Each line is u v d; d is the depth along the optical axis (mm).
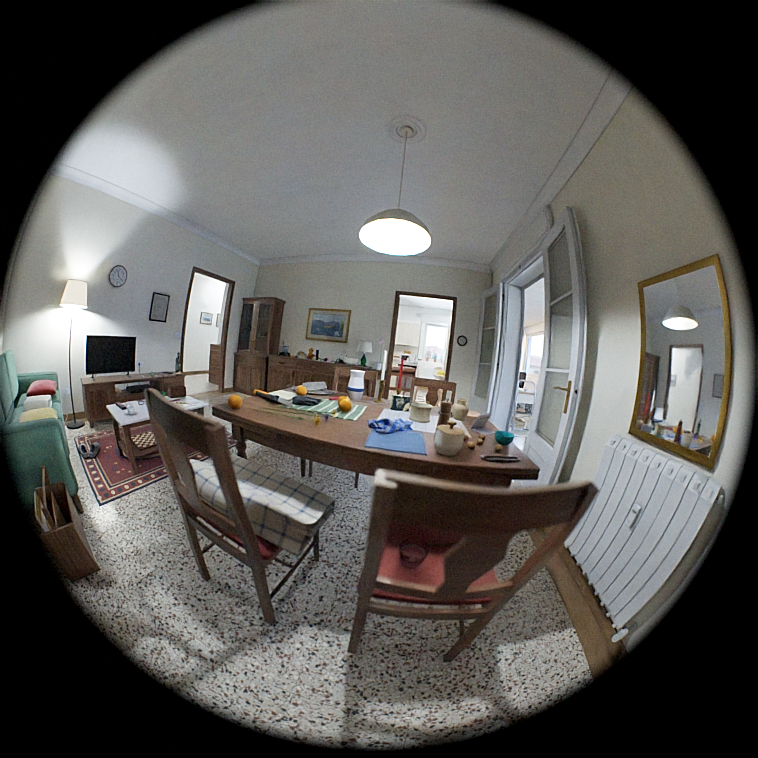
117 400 1357
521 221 1817
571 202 972
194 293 4395
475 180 1451
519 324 2655
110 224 958
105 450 876
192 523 504
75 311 830
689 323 233
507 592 294
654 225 312
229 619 357
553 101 359
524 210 1628
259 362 3721
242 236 2893
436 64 414
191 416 358
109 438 1042
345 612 559
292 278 3964
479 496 252
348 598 640
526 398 2842
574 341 1021
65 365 758
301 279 3926
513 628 374
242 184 1634
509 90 445
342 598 635
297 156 1350
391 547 585
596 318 929
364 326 3722
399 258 3528
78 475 449
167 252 2002
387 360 3669
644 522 265
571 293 1063
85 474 516
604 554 386
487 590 297
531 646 236
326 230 2823
